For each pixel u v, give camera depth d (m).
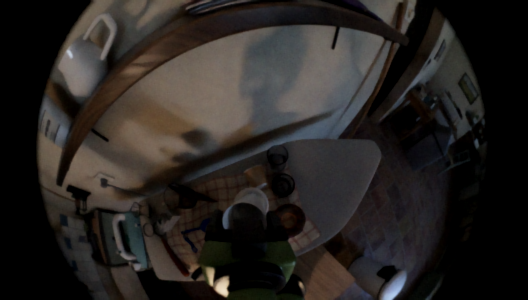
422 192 0.957
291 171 0.433
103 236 0.321
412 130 0.933
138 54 0.051
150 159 0.358
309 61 0.285
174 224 0.369
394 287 0.256
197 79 0.227
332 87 0.415
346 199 0.376
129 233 0.302
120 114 0.181
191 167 0.526
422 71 0.514
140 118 0.224
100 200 0.365
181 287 0.792
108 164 0.254
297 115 0.502
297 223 0.337
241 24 0.069
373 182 1.168
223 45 0.188
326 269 0.371
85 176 0.198
